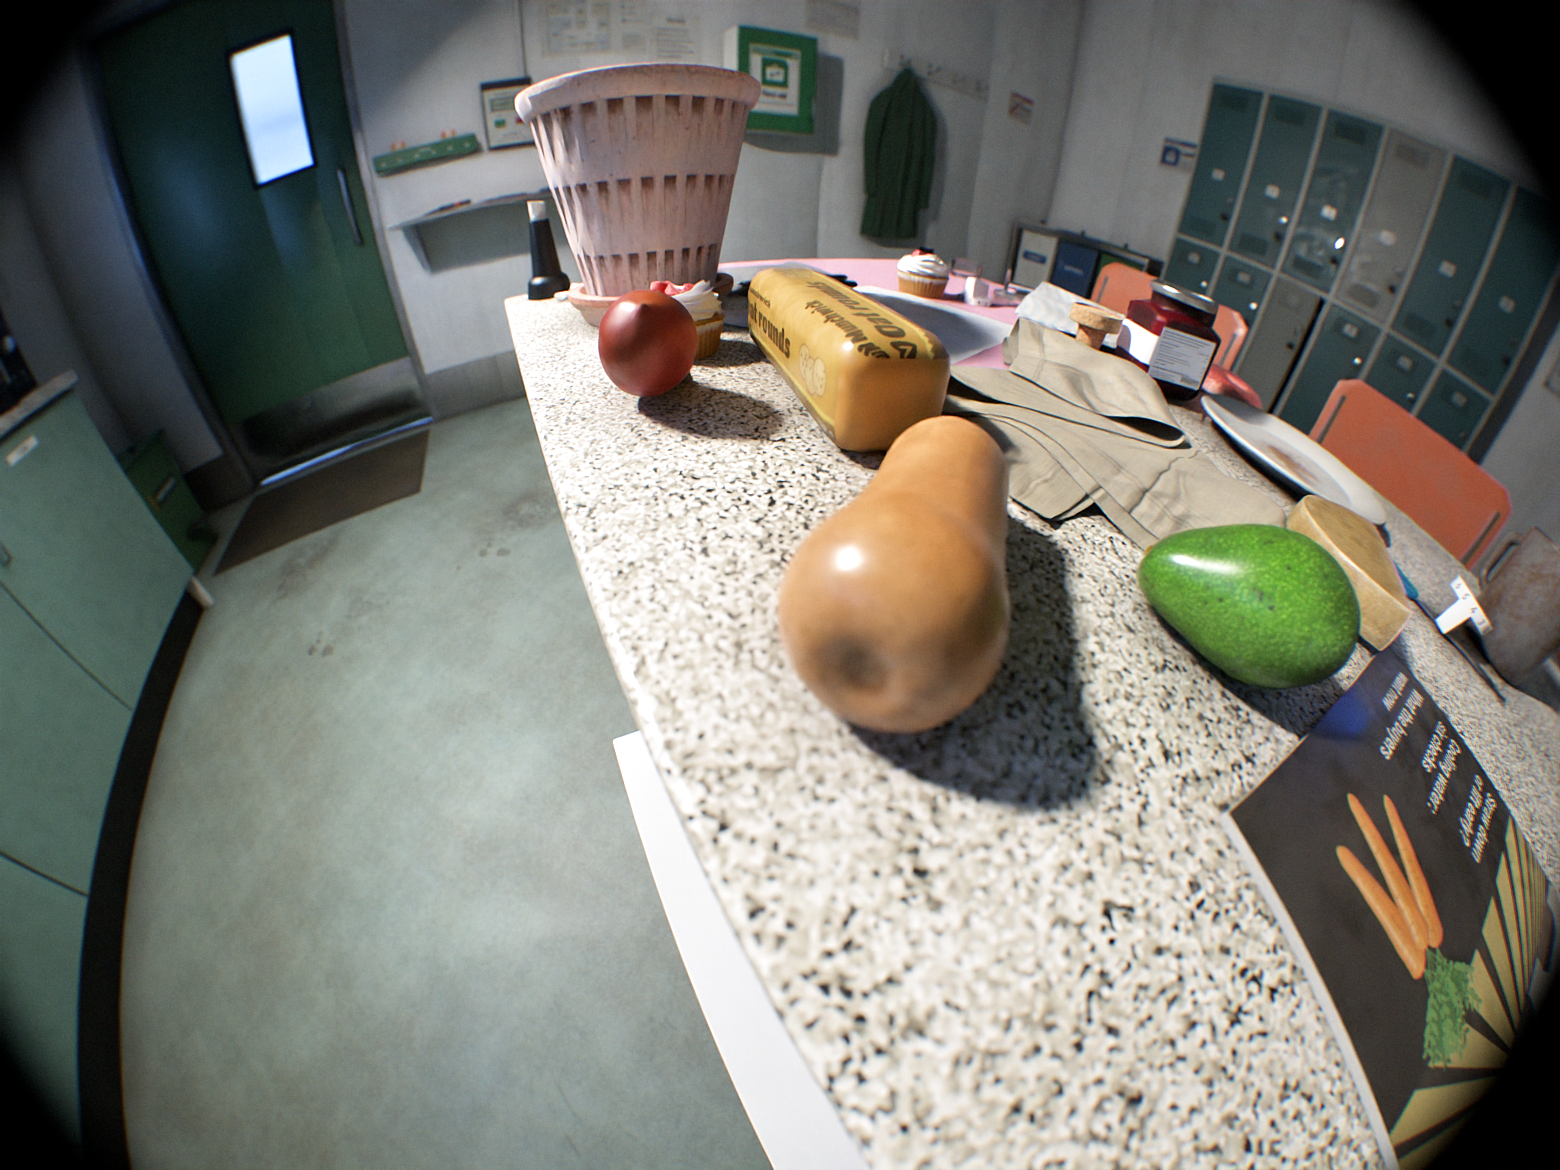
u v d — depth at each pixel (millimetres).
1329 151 820
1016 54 1707
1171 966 77
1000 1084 66
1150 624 157
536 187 1502
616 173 284
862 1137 61
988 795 115
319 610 1114
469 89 1111
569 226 337
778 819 112
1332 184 892
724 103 269
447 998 543
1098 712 131
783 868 104
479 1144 388
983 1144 57
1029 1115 60
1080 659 146
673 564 176
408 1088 424
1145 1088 58
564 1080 483
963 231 2499
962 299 525
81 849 374
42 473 434
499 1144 394
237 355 1279
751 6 1254
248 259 1092
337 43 761
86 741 479
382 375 1717
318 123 931
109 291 740
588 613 1138
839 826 111
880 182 2009
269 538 1348
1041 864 101
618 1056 520
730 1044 166
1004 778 118
